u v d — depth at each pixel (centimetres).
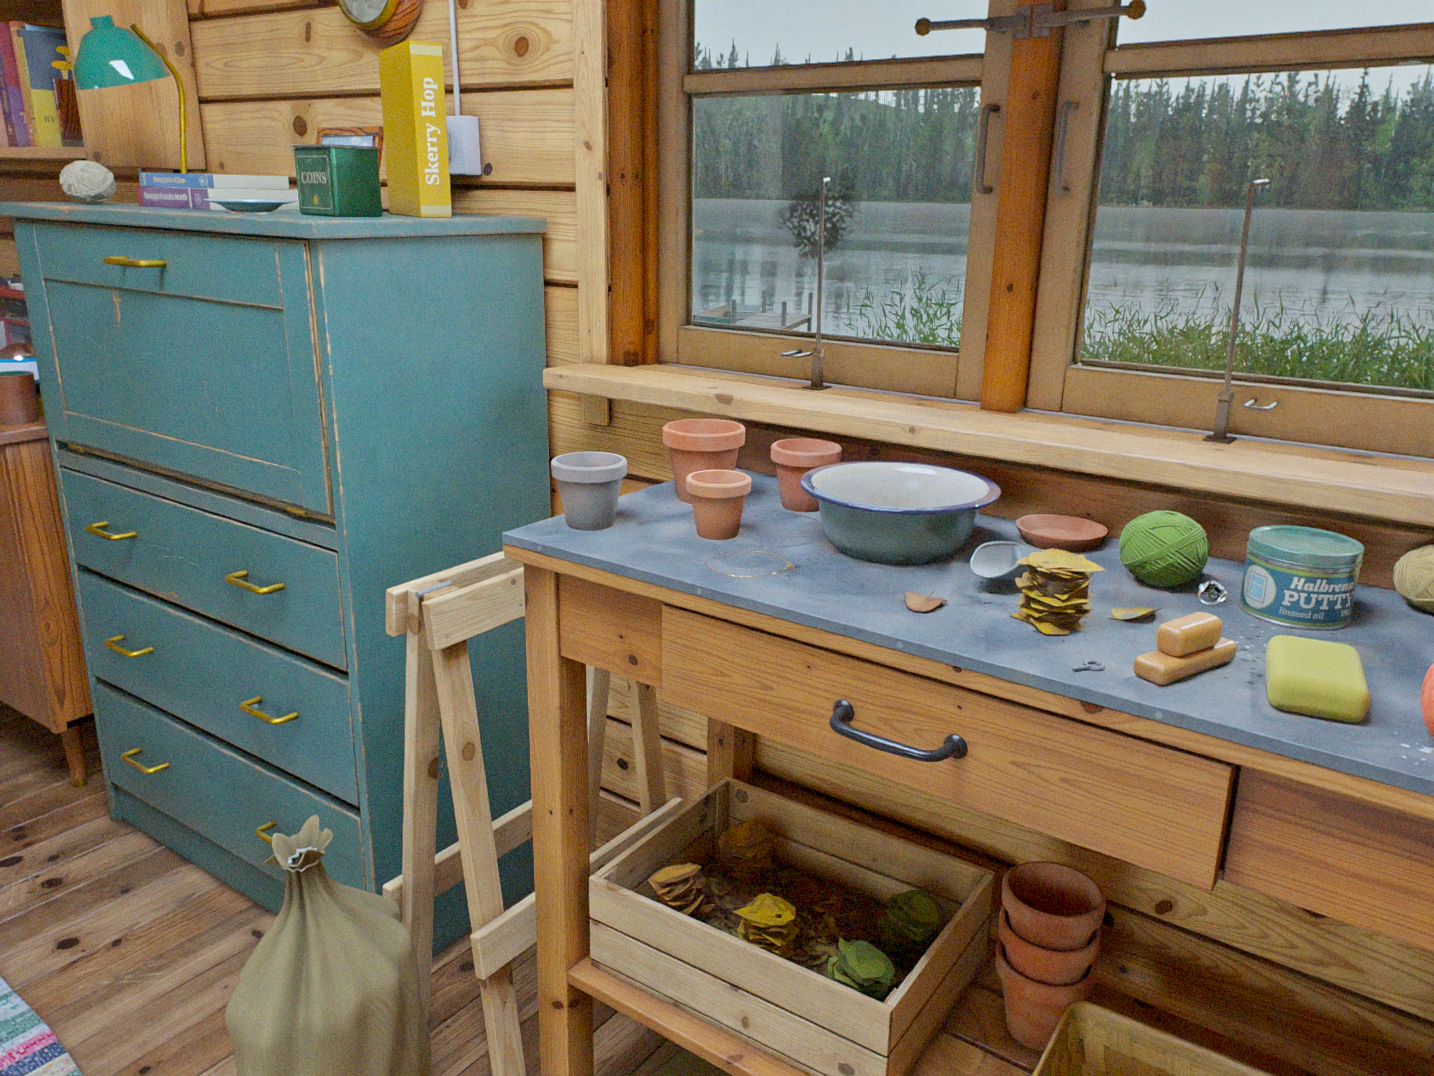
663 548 119.0
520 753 185.1
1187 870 86.6
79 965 175.1
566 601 123.7
